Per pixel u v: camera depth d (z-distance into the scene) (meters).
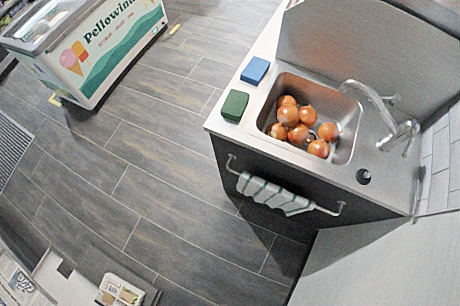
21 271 0.665
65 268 1.331
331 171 0.601
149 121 1.765
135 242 1.418
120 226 1.458
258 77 0.694
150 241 1.422
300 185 0.748
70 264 1.344
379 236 0.686
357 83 0.476
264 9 2.303
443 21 0.374
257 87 0.709
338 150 0.743
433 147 0.557
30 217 1.469
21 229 1.429
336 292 0.772
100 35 1.449
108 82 1.768
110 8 1.398
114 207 1.509
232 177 1.073
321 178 0.615
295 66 0.743
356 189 0.579
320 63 0.684
